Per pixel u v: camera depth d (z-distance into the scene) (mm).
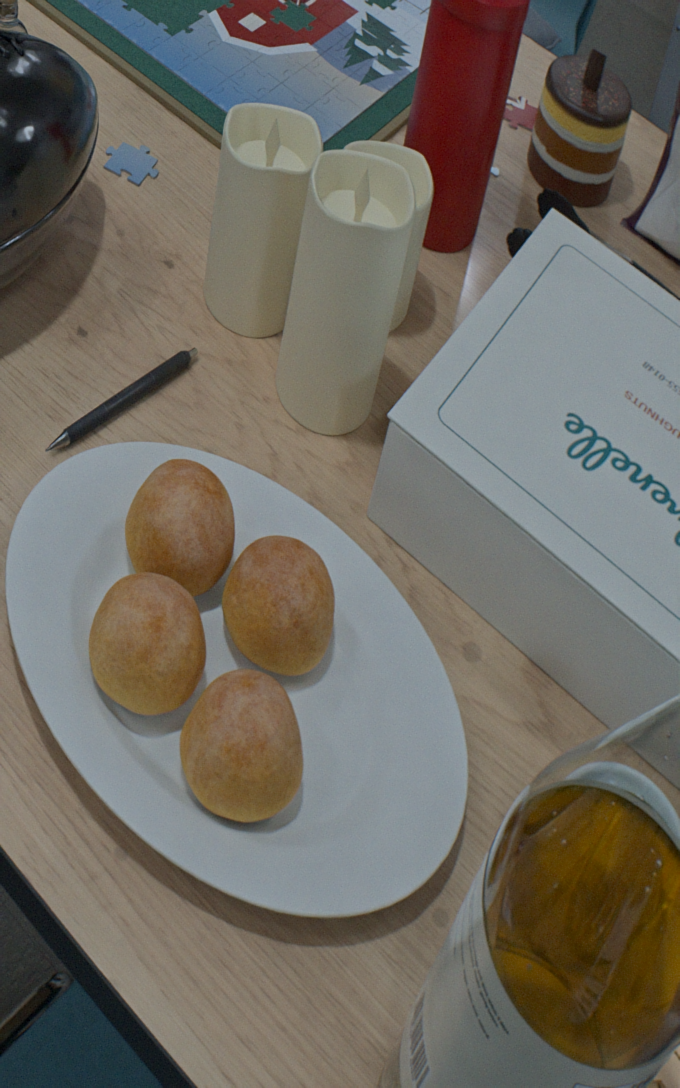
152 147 1081
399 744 692
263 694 669
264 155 918
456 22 912
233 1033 592
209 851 644
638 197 1066
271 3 1229
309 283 826
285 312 927
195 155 1076
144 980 612
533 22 1526
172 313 946
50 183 883
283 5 1228
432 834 646
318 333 833
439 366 807
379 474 799
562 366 809
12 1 1038
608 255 889
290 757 656
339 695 725
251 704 663
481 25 899
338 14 1222
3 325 931
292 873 636
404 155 931
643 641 669
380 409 886
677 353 820
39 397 885
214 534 752
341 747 702
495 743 704
